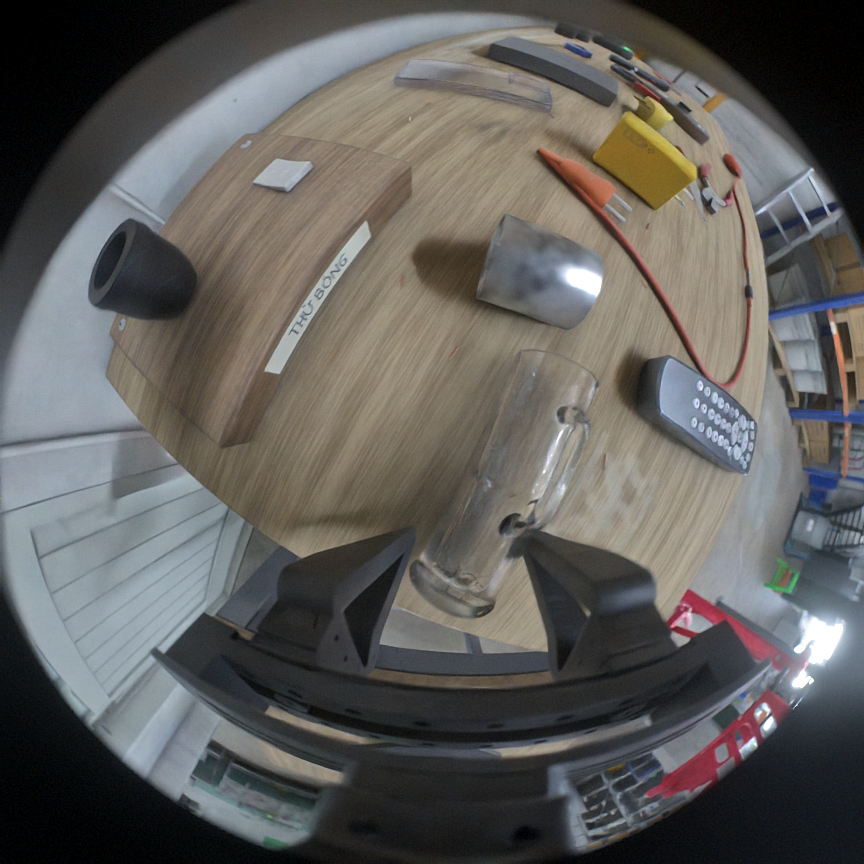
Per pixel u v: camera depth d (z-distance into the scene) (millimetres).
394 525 145
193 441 136
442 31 109
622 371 149
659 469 154
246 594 208
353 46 90
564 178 137
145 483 229
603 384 148
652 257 147
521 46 101
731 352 156
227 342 107
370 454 143
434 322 141
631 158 113
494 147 137
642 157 105
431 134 134
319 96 125
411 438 143
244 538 926
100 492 149
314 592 61
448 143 136
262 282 106
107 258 50
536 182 140
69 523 144
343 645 61
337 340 139
